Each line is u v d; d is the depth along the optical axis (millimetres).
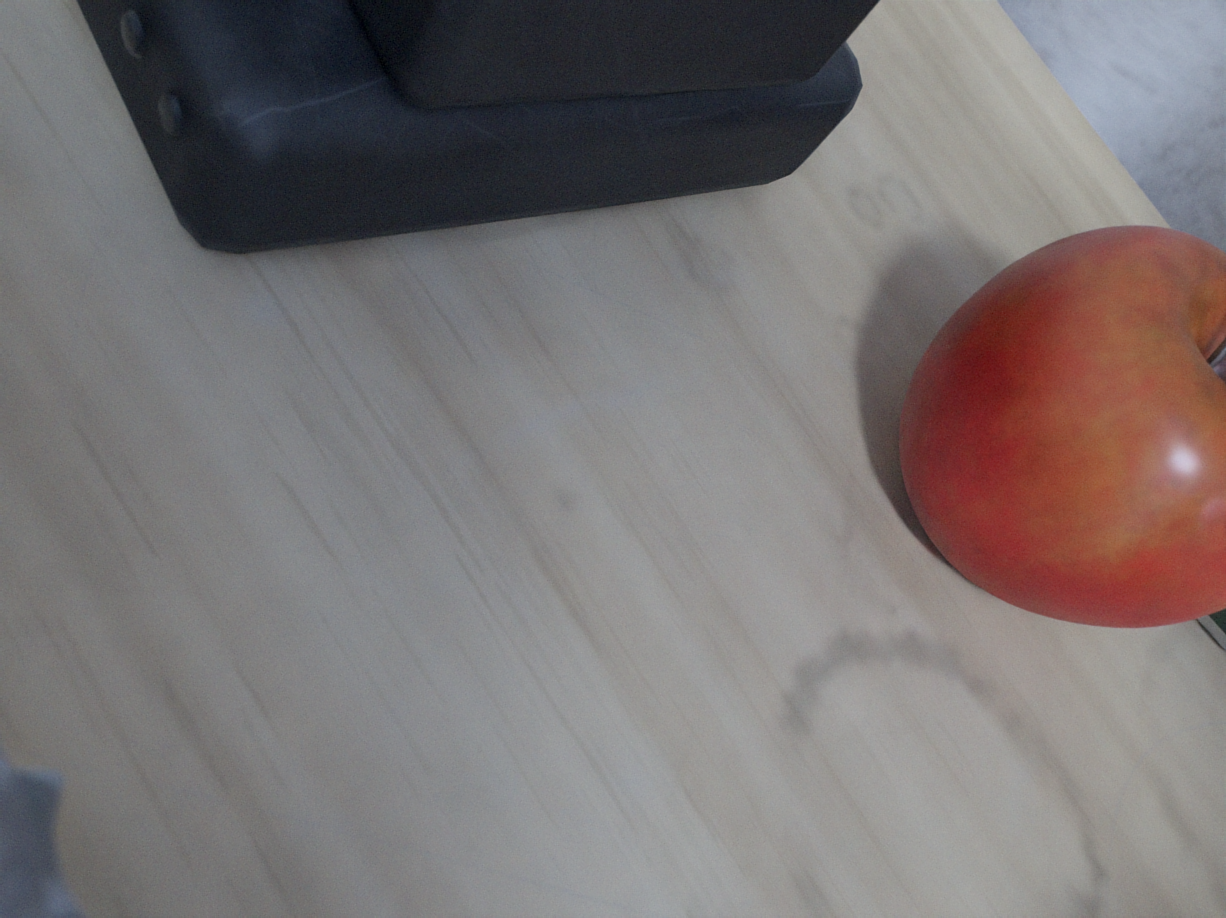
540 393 171
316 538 144
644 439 177
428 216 163
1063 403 157
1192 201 296
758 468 186
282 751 131
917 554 194
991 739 184
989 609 197
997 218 252
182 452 141
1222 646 220
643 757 152
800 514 186
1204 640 221
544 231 186
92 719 123
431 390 162
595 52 146
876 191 235
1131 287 160
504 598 153
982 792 178
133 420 140
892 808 168
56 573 128
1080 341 158
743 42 161
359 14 142
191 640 132
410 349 163
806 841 159
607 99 164
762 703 166
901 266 228
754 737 162
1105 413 153
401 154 147
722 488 180
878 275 223
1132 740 199
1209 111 295
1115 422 153
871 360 211
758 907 151
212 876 122
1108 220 274
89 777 121
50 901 69
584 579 160
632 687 156
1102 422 153
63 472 133
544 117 158
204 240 149
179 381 145
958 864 170
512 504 160
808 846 159
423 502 154
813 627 176
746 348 197
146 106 144
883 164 241
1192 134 298
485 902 134
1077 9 293
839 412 201
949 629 190
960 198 249
